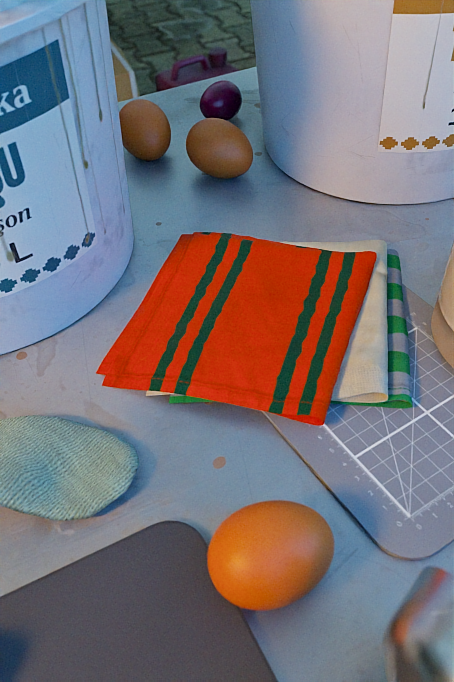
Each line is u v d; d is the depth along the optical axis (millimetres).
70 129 333
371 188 472
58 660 267
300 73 436
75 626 276
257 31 463
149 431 351
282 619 277
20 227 340
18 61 288
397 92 411
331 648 268
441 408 346
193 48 2687
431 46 386
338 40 401
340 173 472
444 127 429
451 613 197
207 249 437
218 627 272
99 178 374
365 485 316
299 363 355
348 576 289
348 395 342
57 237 361
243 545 256
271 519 263
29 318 384
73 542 308
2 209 326
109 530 311
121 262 433
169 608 279
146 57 2652
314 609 280
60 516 309
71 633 274
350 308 377
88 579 290
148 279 439
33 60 294
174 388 357
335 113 439
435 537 296
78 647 270
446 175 461
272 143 515
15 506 303
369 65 403
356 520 306
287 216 479
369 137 441
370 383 341
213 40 2737
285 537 258
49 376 383
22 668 265
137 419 357
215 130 490
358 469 323
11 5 273
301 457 332
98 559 297
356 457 328
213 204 496
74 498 314
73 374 383
